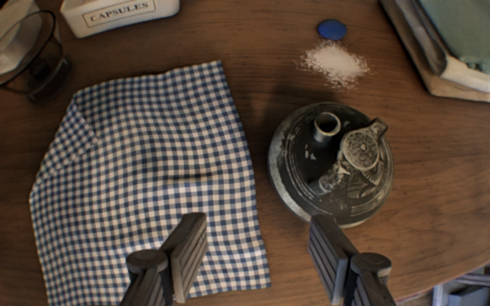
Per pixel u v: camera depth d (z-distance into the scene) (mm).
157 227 303
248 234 316
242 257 311
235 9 358
